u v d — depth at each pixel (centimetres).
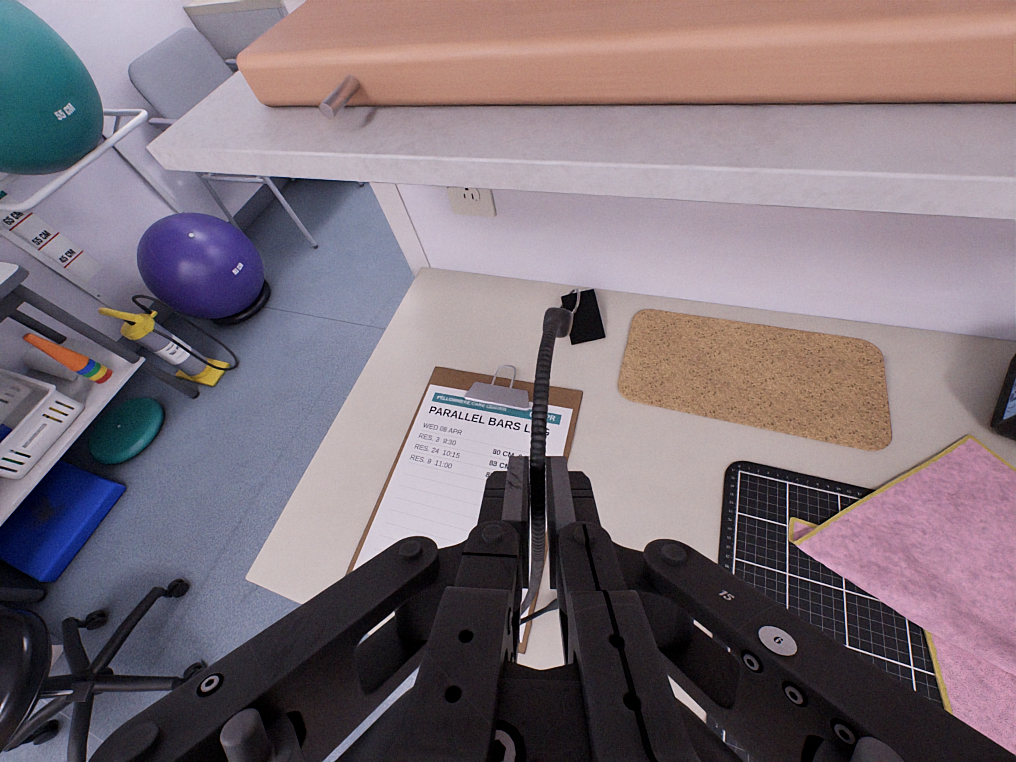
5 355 167.1
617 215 53.2
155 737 5.6
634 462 50.2
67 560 153.5
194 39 196.5
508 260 66.7
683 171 20.5
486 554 8.9
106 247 190.9
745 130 20.9
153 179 200.9
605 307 63.3
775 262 51.8
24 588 152.6
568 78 23.2
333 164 27.3
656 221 52.1
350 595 8.0
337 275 216.4
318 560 50.2
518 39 22.8
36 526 158.7
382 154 25.5
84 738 113.6
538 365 13.5
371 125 27.7
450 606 7.1
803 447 48.0
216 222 185.6
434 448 55.0
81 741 112.9
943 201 18.0
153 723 5.8
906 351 52.0
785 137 20.2
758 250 51.1
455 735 5.2
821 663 6.4
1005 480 42.8
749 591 7.7
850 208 19.5
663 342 58.0
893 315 52.9
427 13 27.0
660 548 8.9
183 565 147.4
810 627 7.0
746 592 7.7
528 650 42.0
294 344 195.4
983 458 44.2
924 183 17.7
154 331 163.4
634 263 59.0
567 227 57.3
